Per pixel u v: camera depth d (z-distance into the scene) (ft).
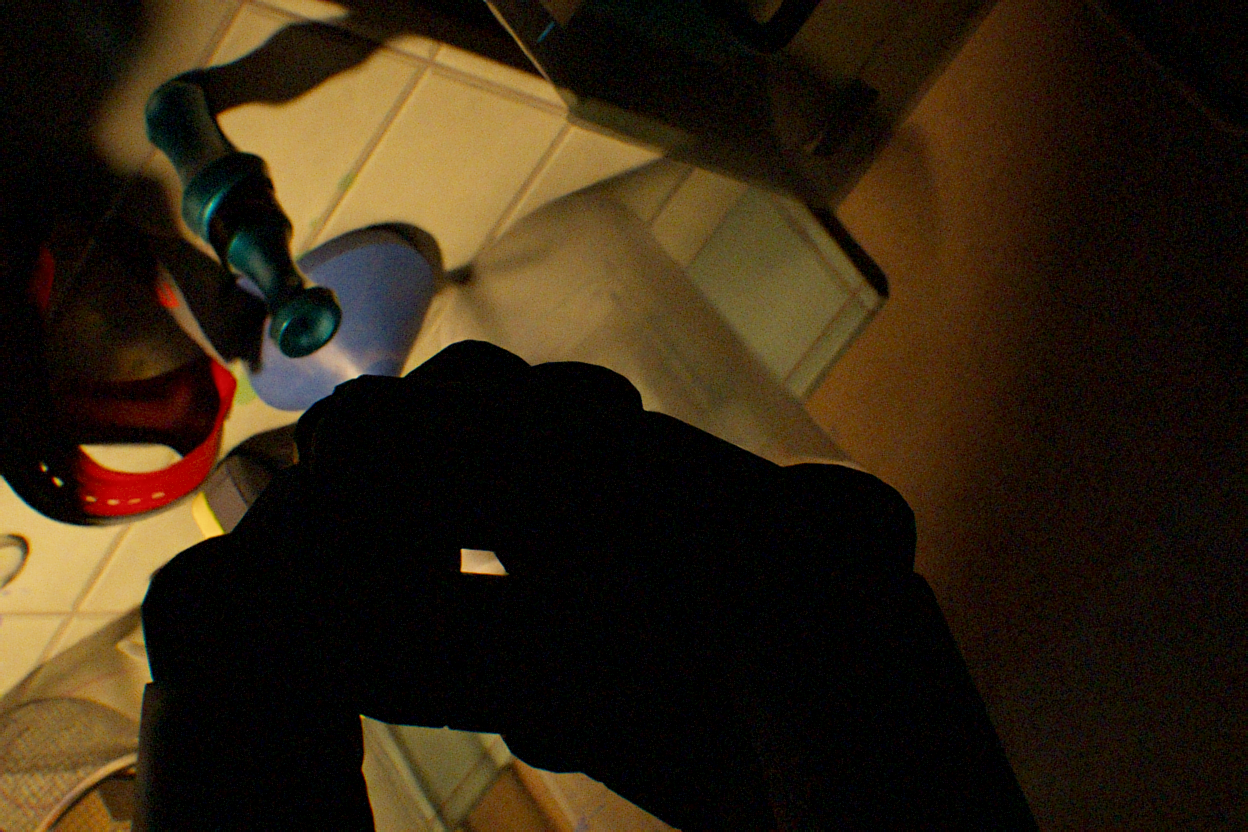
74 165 2.282
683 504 0.748
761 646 0.693
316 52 2.402
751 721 0.692
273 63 2.369
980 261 3.048
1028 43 3.020
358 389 0.814
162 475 2.459
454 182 2.767
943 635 0.680
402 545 0.824
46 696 2.994
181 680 0.718
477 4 3.758
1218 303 2.801
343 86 2.478
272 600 0.737
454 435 0.795
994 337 3.024
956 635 3.030
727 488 0.747
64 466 2.295
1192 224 2.834
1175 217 2.851
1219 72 2.822
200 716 0.694
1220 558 2.774
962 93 3.087
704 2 1.840
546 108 2.776
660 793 0.803
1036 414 2.971
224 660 0.720
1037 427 2.968
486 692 0.845
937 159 3.108
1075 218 2.952
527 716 0.852
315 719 0.703
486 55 2.626
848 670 0.652
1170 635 2.812
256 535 0.784
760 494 0.743
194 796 0.660
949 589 3.043
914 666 0.654
